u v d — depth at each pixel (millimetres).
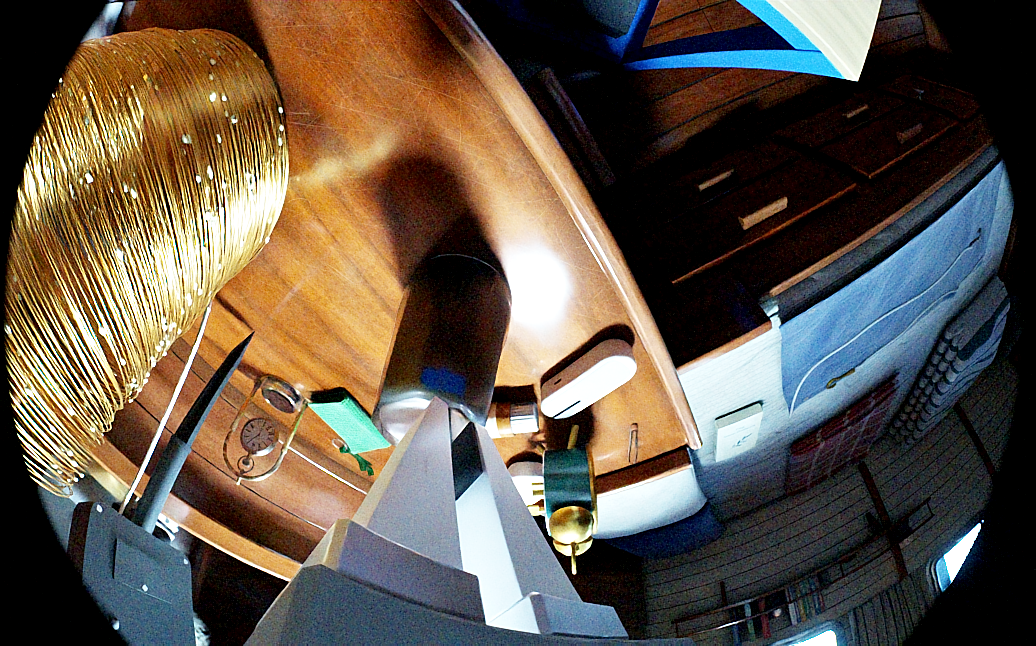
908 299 410
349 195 202
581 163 288
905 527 512
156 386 245
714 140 903
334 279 243
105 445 146
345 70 151
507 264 234
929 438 667
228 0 101
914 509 503
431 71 156
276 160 166
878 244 375
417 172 194
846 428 645
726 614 883
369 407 345
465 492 94
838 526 818
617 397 322
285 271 239
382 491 57
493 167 193
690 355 500
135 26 77
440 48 148
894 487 705
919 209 319
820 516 916
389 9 130
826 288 428
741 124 853
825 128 593
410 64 153
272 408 369
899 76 518
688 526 869
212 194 116
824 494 969
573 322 264
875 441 914
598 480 428
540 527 802
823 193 486
